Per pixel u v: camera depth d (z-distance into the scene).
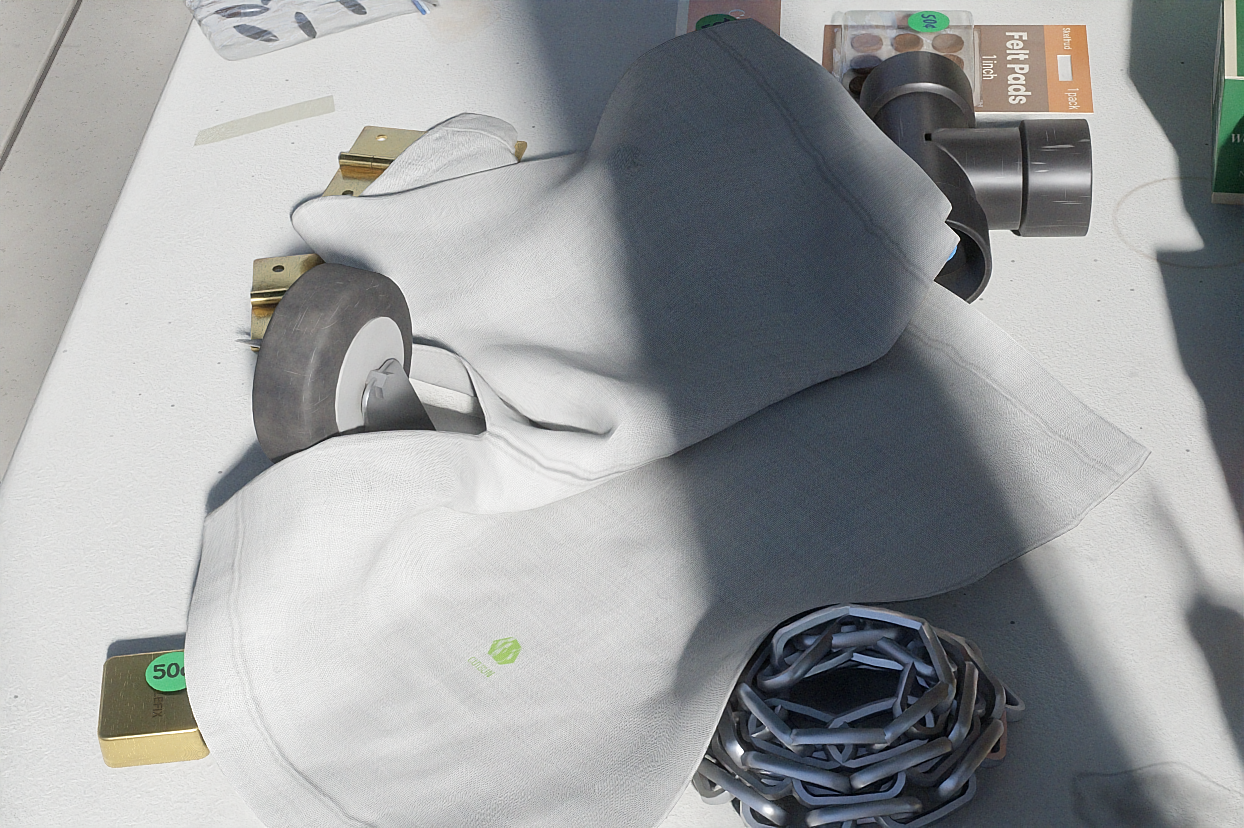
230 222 1.115
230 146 1.162
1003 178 1.047
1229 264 1.054
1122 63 1.176
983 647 0.890
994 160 1.048
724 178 1.030
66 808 0.855
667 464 0.964
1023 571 0.919
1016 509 0.931
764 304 1.010
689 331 1.001
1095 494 0.946
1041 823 0.827
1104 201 1.093
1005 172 1.047
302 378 0.886
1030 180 1.044
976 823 0.829
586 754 0.856
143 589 0.936
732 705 0.856
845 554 0.913
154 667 0.881
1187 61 1.175
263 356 0.892
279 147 1.159
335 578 0.882
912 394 0.977
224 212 1.121
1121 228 1.077
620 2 1.243
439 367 0.979
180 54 1.228
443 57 1.212
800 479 0.938
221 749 0.856
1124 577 0.914
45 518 0.969
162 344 1.050
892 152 1.035
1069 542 0.929
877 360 1.008
